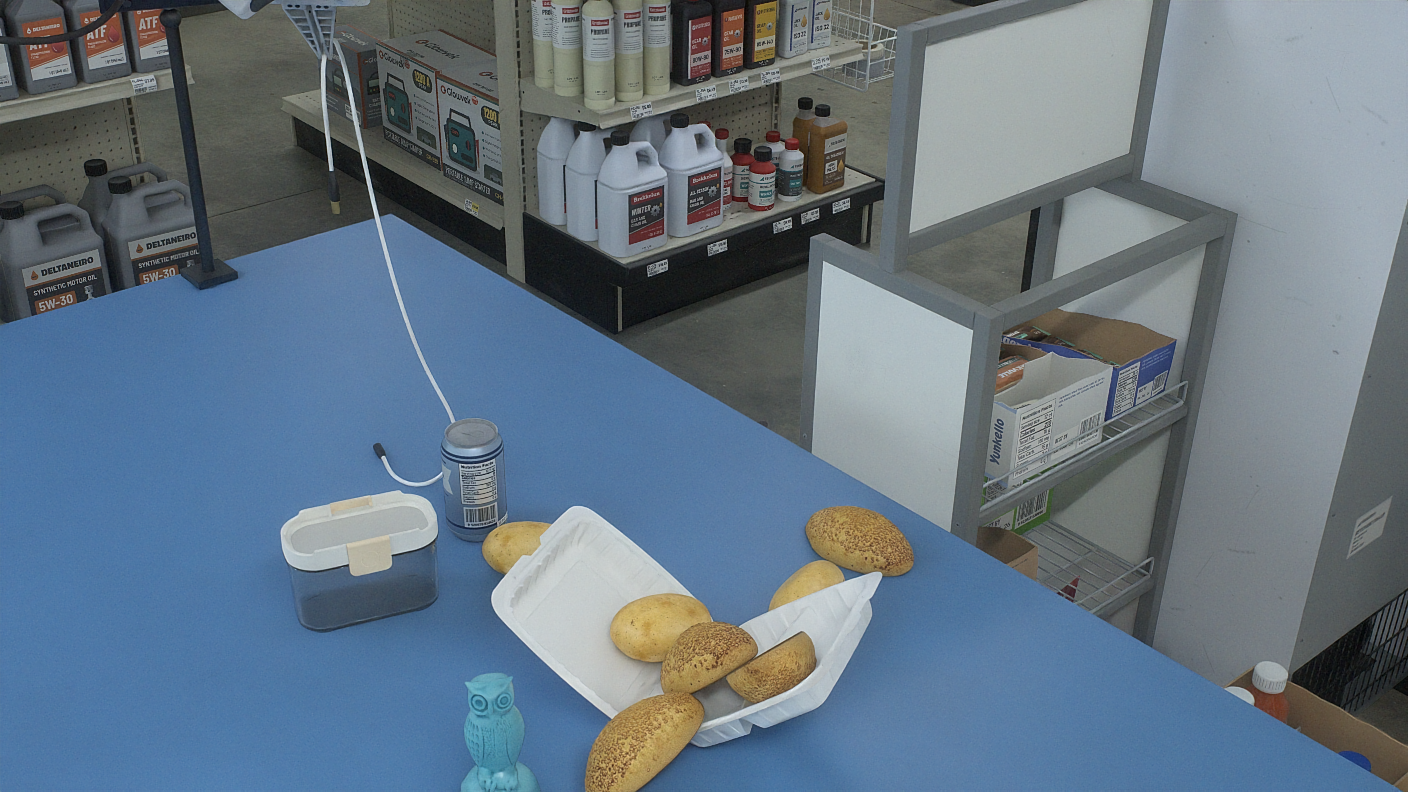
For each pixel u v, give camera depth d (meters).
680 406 1.957
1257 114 2.090
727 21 3.914
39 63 3.319
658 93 3.855
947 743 1.431
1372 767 2.151
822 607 1.488
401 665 1.517
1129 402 2.195
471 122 4.233
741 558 1.677
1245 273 2.180
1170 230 2.054
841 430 2.096
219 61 5.830
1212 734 1.446
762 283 4.233
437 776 1.386
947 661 1.532
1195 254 2.172
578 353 2.075
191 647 1.537
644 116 3.816
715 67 3.961
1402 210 1.978
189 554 1.672
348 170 4.851
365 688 1.488
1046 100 2.009
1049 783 1.388
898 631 1.572
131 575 1.638
